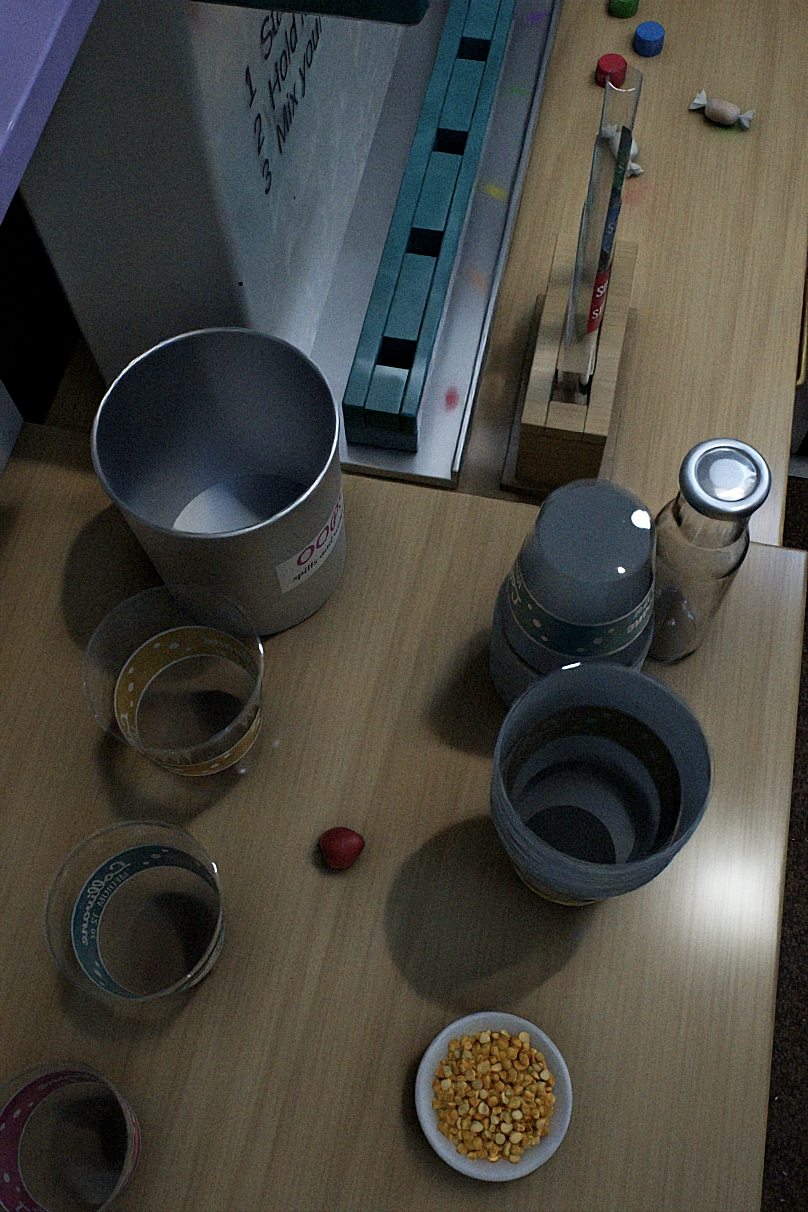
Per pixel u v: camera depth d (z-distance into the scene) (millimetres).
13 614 789
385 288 890
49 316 957
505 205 985
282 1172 643
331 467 662
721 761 731
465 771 734
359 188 998
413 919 697
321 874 710
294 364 694
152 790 735
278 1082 663
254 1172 644
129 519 659
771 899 696
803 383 1034
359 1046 669
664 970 681
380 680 761
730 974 679
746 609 773
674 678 755
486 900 701
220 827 724
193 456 783
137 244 704
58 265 738
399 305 883
